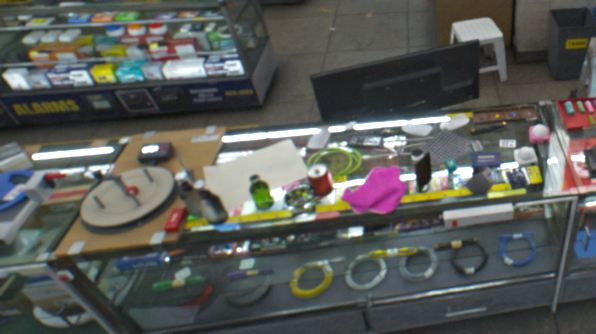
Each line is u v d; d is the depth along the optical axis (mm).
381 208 1550
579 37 3374
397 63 2834
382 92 2878
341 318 1853
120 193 1503
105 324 1583
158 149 1655
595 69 2670
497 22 3773
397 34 4061
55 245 1401
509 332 2064
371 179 1621
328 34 4016
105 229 1426
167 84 2931
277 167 1679
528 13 3531
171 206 1508
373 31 4085
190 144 1733
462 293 1908
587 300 2196
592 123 1922
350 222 1512
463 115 1930
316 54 3762
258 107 3198
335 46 3868
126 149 1700
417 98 3030
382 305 1850
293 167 1683
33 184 1463
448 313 1925
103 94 2891
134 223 1447
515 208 1621
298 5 4413
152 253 1426
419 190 1606
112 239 1404
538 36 3677
